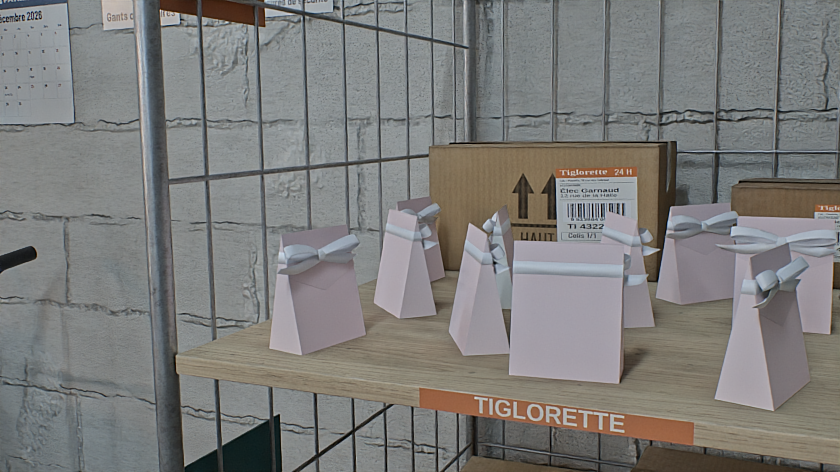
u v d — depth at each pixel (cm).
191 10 76.4
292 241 72.8
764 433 53.2
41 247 188.3
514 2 136.4
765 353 56.5
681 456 124.2
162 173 70.9
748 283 56.6
